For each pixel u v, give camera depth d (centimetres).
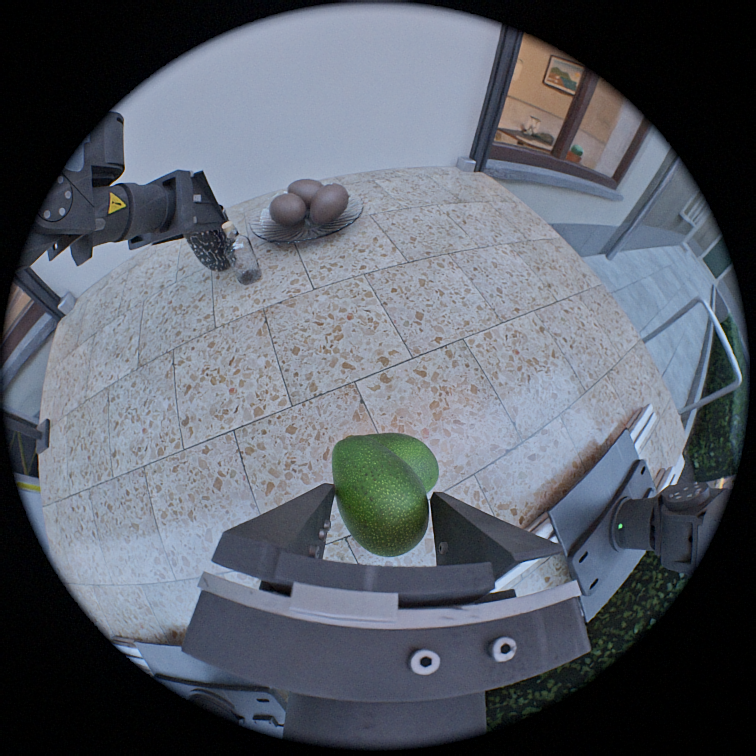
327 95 29.7
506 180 83.6
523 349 31.6
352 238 38.6
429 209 43.8
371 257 36.8
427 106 37.0
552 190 94.4
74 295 32.9
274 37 14.4
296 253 36.8
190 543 20.0
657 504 12.8
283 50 17.6
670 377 135.6
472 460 25.6
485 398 28.5
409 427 26.9
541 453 26.0
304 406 27.3
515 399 28.6
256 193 44.3
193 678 9.5
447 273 36.2
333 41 18.5
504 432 27.0
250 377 28.3
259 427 26.0
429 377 29.3
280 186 45.5
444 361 30.2
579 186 88.5
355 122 37.5
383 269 35.8
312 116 33.2
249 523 6.4
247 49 14.8
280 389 27.9
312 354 29.8
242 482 23.5
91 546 16.2
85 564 14.4
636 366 32.2
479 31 16.9
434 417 27.4
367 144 43.5
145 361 28.3
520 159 77.1
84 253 10.1
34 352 40.2
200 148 28.7
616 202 114.0
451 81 30.9
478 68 27.2
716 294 276.6
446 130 44.3
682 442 26.1
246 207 43.2
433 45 21.6
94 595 12.5
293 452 25.2
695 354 154.8
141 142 20.0
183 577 18.0
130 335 30.0
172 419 25.5
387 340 31.0
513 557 5.2
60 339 29.2
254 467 24.3
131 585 15.6
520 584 19.7
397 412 27.5
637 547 13.5
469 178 53.0
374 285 34.4
